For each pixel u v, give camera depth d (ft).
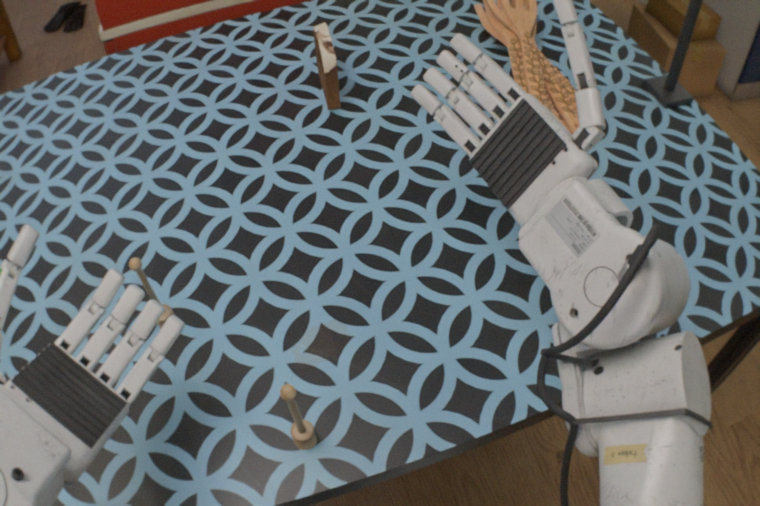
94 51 7.407
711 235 2.158
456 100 1.740
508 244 2.145
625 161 2.402
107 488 1.606
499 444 4.169
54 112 2.702
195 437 1.720
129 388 1.396
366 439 1.722
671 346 1.247
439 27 3.009
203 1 3.425
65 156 2.492
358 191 2.308
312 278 2.070
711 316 1.937
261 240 2.173
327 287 2.047
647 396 1.228
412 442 1.714
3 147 2.565
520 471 4.037
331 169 2.382
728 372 2.829
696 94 6.558
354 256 2.123
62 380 1.239
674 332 1.906
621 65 2.830
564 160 1.491
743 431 4.082
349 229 2.197
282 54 2.881
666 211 2.234
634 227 2.186
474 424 1.743
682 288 1.350
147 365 1.442
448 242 2.154
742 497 3.751
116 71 2.878
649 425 1.211
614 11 7.775
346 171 2.373
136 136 2.547
